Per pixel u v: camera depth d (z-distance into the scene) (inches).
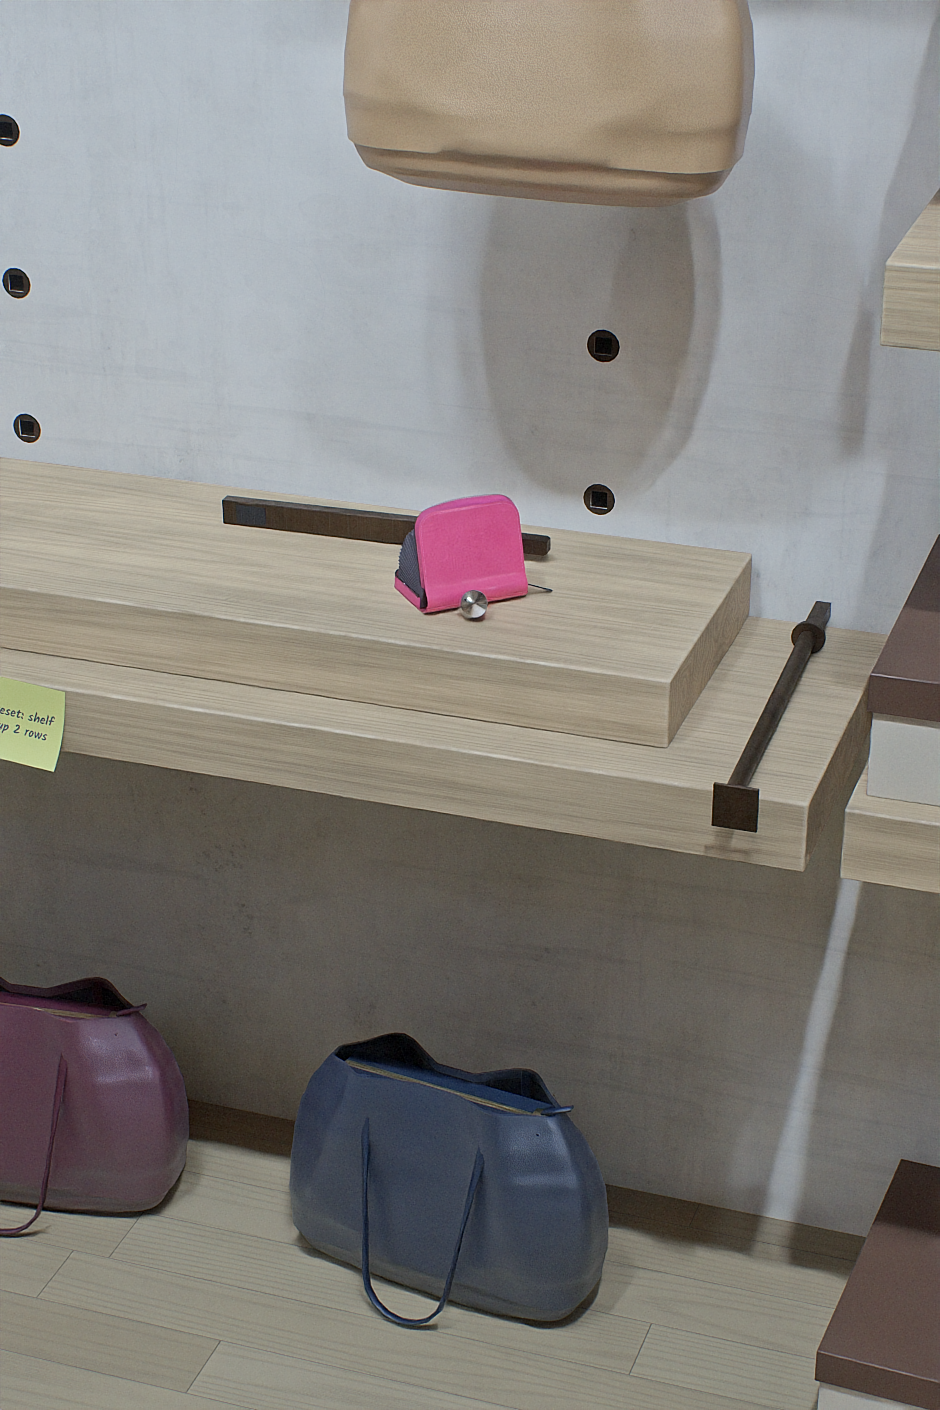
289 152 97.29
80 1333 102.81
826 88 89.86
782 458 95.86
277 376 101.25
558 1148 100.13
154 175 99.48
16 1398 99.36
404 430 100.42
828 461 95.32
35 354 104.39
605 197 84.04
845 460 95.10
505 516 92.32
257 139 97.50
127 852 113.01
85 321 103.03
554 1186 100.18
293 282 99.40
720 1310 104.25
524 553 96.14
